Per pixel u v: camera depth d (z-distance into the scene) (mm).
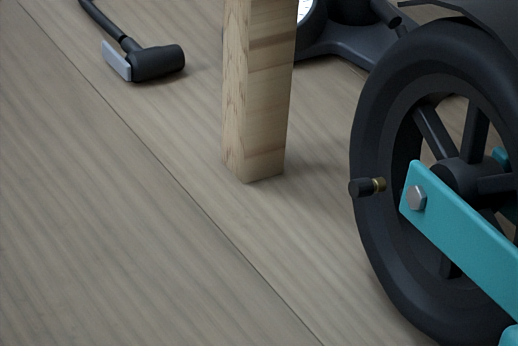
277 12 965
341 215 1008
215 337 899
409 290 901
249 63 976
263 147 1024
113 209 1001
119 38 1165
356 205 931
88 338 893
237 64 991
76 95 1117
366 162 920
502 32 792
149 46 1183
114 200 1010
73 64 1156
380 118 905
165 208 1005
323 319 918
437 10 1257
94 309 915
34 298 921
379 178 896
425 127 884
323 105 1123
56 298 922
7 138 1065
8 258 952
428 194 844
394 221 914
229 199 1017
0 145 1057
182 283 940
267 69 987
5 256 953
